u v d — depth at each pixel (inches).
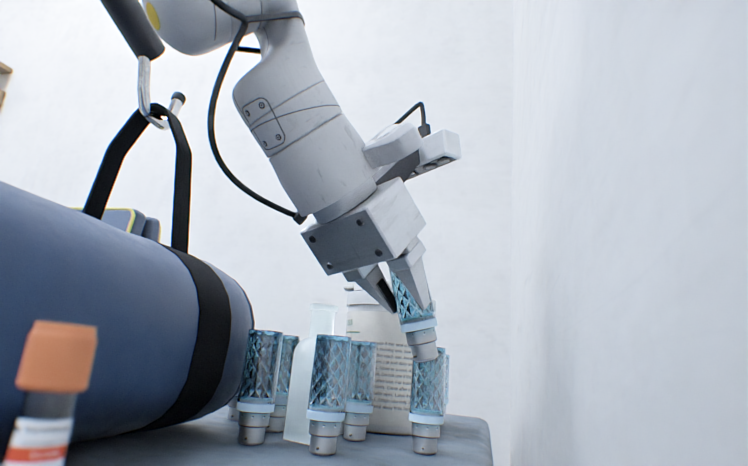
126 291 12.24
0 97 57.88
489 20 45.80
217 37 12.96
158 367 13.37
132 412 12.98
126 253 12.95
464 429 25.01
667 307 5.51
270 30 14.02
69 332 5.11
